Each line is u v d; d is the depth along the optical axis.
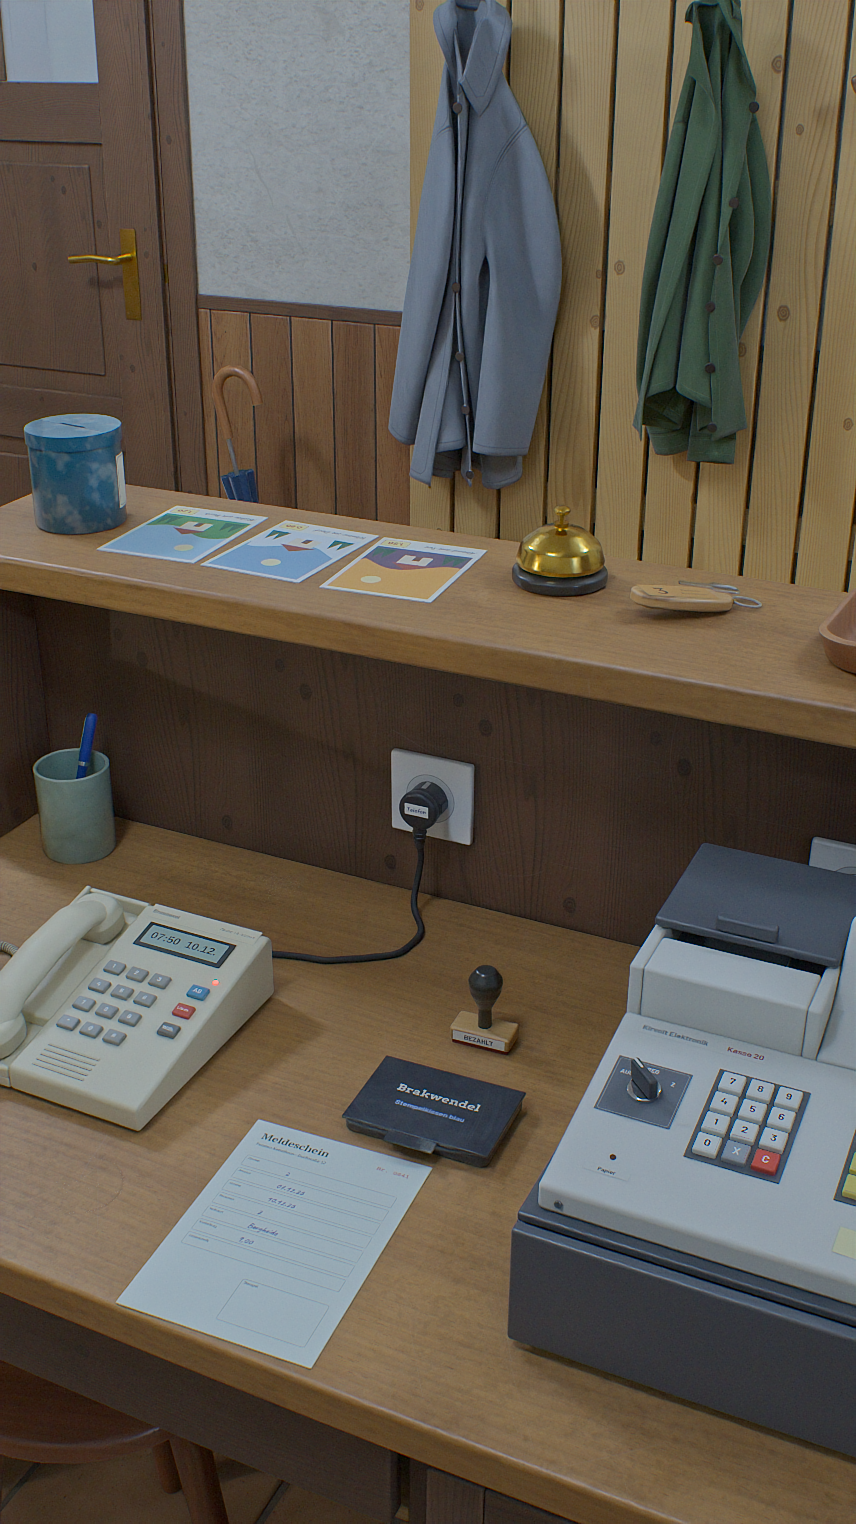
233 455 3.234
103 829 1.581
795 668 1.213
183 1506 1.773
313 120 3.030
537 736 1.409
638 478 3.011
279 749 1.544
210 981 1.305
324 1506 1.775
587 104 2.760
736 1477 0.927
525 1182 1.163
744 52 2.513
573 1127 1.012
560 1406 0.976
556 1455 0.943
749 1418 0.952
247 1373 1.016
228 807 1.604
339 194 3.071
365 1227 1.119
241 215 3.181
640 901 1.434
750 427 2.876
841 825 1.316
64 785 1.541
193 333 3.327
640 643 1.258
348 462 3.305
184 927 1.362
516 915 1.502
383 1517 1.034
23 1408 1.326
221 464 3.445
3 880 1.554
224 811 1.609
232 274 3.246
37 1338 1.125
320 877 1.562
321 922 1.487
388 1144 1.202
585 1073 1.281
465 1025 1.312
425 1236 1.112
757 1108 1.008
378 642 1.304
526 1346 1.021
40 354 3.511
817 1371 0.913
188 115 3.140
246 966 1.317
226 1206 1.137
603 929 1.465
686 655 1.235
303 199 3.108
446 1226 1.121
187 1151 1.193
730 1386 0.948
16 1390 1.342
